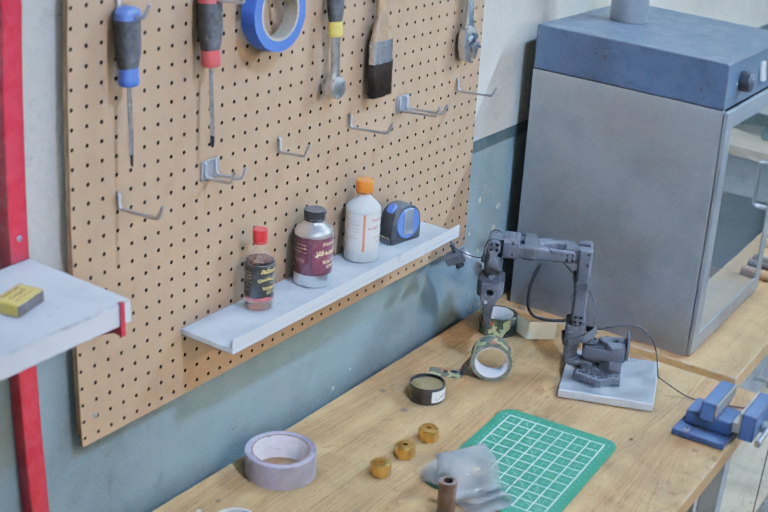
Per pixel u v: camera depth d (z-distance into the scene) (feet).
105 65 4.836
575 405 7.118
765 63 7.674
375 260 6.599
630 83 7.478
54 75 4.709
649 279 7.790
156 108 5.161
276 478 6.080
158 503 5.993
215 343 5.581
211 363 5.957
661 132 7.453
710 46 7.526
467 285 8.217
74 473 5.408
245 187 5.826
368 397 7.072
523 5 7.860
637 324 7.932
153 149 5.214
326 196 6.419
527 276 8.315
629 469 6.478
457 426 6.821
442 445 6.621
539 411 7.030
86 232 4.999
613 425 6.917
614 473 6.434
